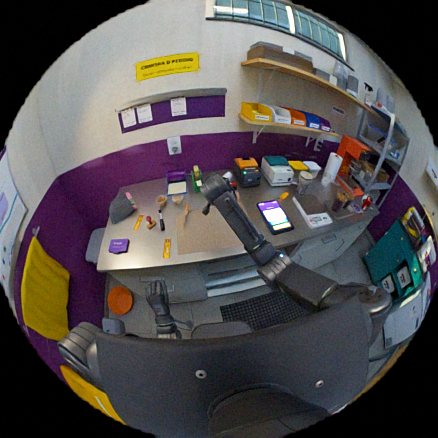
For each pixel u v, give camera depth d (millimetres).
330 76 412
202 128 831
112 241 652
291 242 683
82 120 532
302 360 73
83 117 521
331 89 557
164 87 587
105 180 902
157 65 469
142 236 698
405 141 596
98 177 864
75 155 671
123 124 673
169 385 61
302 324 96
